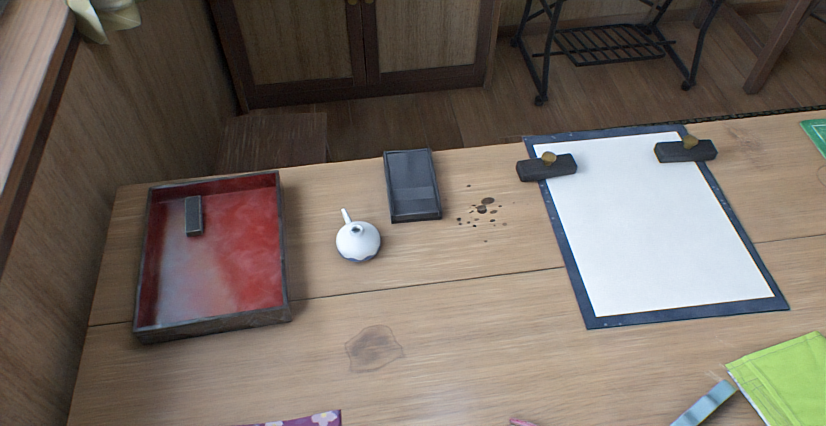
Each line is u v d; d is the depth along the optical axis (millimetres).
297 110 2121
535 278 819
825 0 2443
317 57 1975
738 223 870
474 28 1970
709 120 2051
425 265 835
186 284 814
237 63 1944
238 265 833
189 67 1549
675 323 773
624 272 819
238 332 774
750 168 942
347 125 2068
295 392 723
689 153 932
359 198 914
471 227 876
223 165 1376
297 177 943
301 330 775
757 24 2409
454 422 697
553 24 1914
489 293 805
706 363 738
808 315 778
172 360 751
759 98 2127
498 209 897
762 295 793
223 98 1939
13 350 647
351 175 944
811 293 798
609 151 964
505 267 831
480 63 2079
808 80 2185
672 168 939
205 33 1788
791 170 938
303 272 831
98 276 875
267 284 812
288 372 739
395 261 840
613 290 801
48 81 754
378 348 757
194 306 793
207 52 1784
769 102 2113
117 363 750
